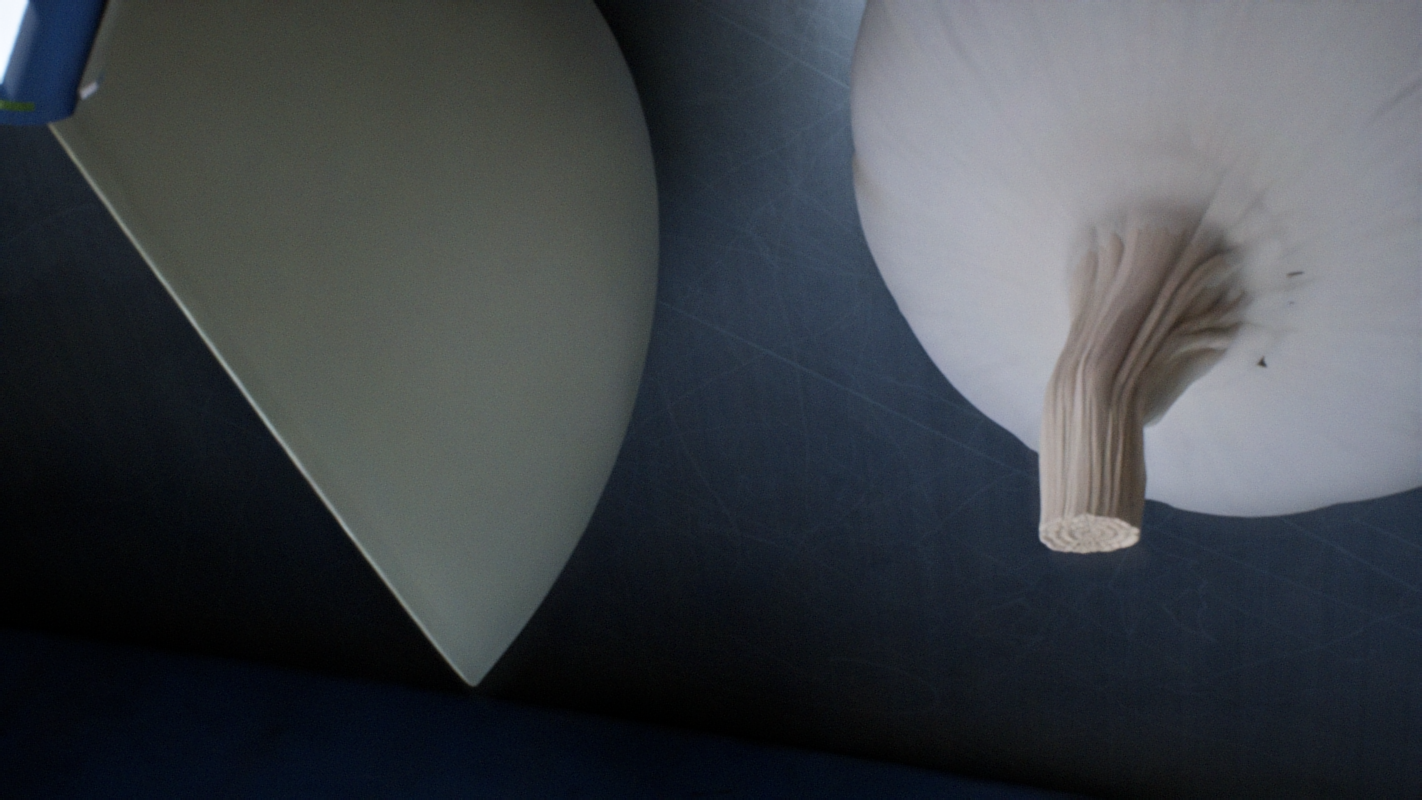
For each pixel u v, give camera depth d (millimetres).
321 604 481
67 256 442
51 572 501
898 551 421
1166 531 399
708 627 449
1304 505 303
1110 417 244
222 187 277
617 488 434
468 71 302
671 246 395
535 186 306
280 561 477
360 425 286
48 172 430
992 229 284
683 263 397
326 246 283
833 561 428
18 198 437
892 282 311
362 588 474
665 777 449
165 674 487
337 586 476
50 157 428
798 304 394
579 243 313
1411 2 262
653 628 454
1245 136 265
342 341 284
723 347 405
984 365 300
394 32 297
